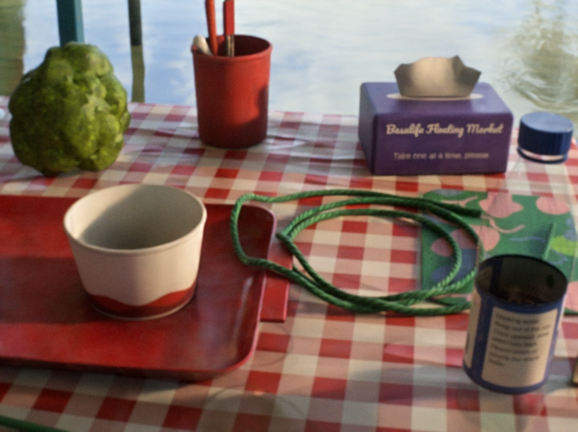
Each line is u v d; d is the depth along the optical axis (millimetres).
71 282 748
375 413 610
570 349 676
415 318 715
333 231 845
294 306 730
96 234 748
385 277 771
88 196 734
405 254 807
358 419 604
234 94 977
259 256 781
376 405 618
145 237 772
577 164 992
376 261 796
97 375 643
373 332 698
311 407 616
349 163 985
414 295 725
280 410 613
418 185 937
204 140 1024
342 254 807
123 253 653
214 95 981
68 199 848
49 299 724
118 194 753
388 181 945
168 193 753
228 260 785
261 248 793
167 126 1076
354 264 791
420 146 936
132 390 629
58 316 702
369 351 676
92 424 594
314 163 984
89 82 889
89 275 683
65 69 887
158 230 768
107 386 632
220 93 978
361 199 893
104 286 681
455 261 779
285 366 658
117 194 753
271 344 683
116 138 936
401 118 919
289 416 607
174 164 978
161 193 756
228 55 973
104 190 745
